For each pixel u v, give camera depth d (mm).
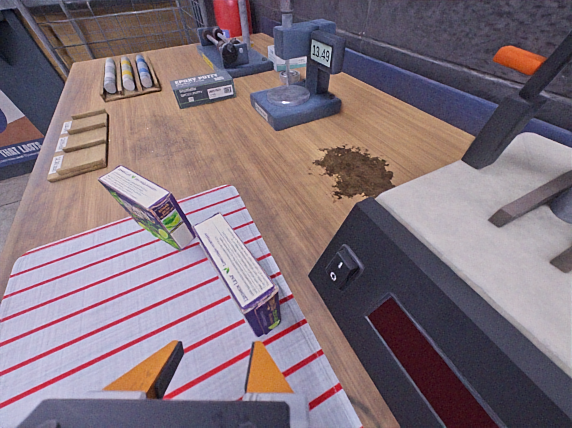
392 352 146
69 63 1566
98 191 326
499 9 316
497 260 124
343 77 572
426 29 405
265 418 64
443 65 401
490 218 140
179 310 209
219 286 222
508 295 112
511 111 142
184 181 333
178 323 202
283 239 259
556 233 134
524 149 187
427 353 127
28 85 1523
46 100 1610
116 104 518
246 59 591
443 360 121
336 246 181
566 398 90
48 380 178
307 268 234
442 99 401
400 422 148
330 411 160
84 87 595
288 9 336
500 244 131
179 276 231
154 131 432
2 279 240
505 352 100
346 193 303
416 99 443
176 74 634
